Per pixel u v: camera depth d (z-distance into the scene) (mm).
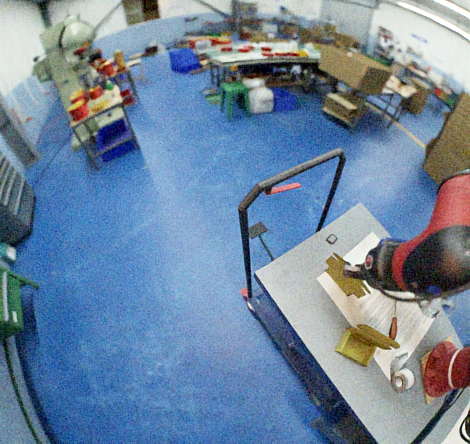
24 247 1458
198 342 1144
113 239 1522
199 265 1416
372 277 264
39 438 438
